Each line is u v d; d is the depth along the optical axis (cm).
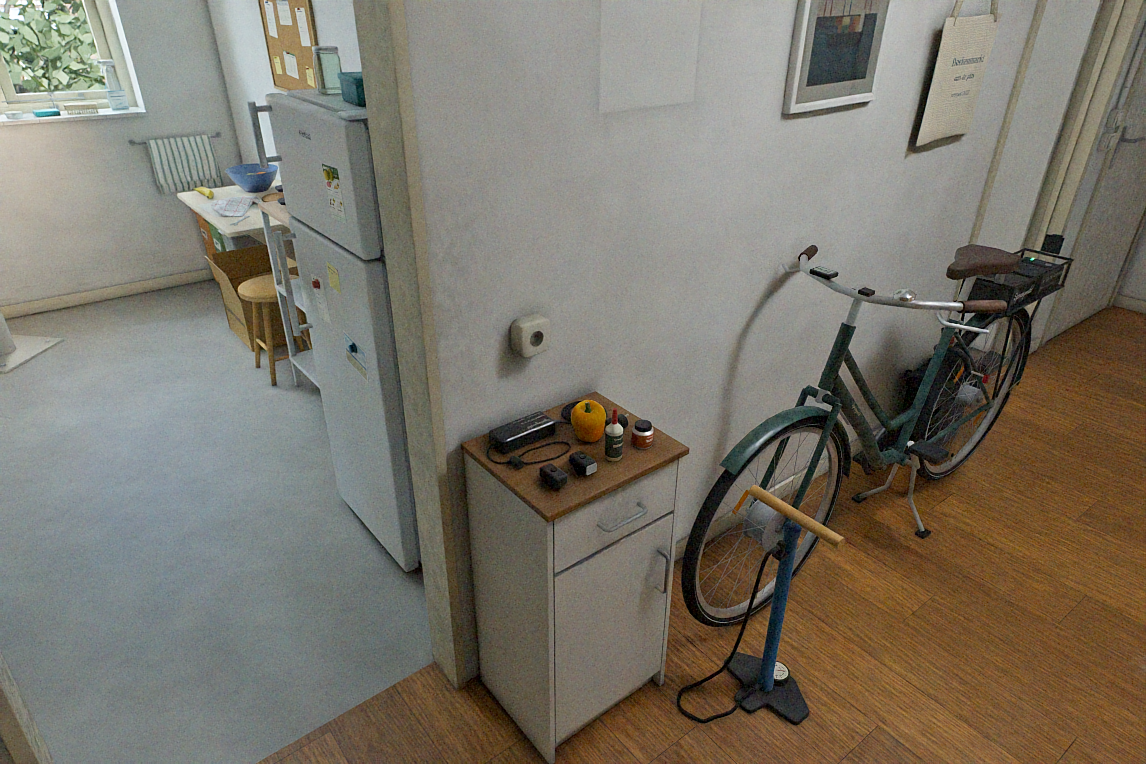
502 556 177.9
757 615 237.4
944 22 237.2
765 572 254.3
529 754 195.1
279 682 214.3
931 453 239.0
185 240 470.2
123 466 305.5
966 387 283.8
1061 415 346.8
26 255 424.4
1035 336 400.9
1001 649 227.4
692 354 222.2
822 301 256.2
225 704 208.1
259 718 204.3
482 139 151.5
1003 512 284.4
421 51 137.1
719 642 227.7
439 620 206.2
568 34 154.8
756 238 220.0
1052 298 394.3
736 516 273.0
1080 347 409.3
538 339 177.6
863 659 223.1
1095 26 331.2
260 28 380.0
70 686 213.7
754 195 211.9
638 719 204.3
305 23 332.9
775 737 200.2
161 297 459.5
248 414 341.2
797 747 197.8
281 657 221.9
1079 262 397.9
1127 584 252.5
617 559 176.3
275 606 239.3
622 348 201.8
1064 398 360.6
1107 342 414.9
